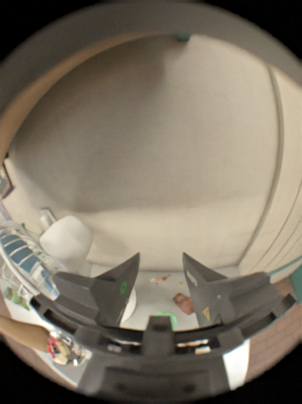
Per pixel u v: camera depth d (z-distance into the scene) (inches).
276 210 6.27
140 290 12.71
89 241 8.45
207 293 2.03
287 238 7.73
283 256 9.99
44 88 2.33
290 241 7.94
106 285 2.00
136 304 11.02
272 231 7.52
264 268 12.26
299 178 4.17
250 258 10.28
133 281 3.47
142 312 10.00
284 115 2.57
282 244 8.40
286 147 3.65
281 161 4.38
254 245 8.87
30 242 12.26
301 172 3.86
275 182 5.46
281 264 11.64
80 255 7.21
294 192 4.92
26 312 5.79
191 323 7.73
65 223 7.38
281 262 11.15
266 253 9.57
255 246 8.94
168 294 11.63
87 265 8.95
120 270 2.94
